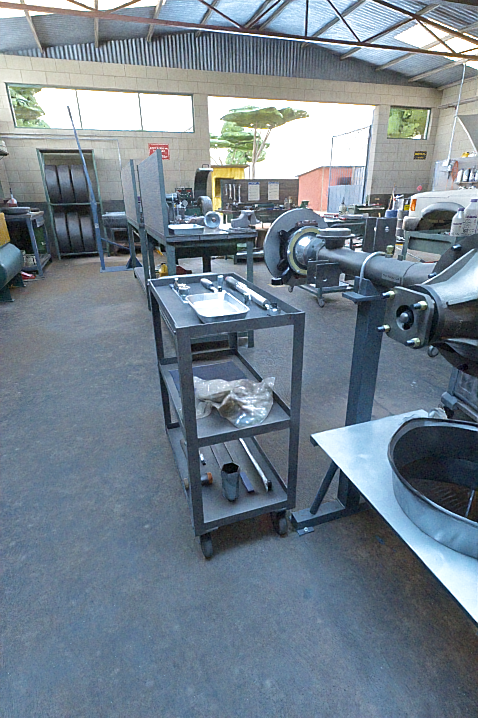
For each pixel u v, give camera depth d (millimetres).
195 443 1068
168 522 1427
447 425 1064
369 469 1053
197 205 8235
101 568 1256
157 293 1251
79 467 1727
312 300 4317
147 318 3800
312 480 1621
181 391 1003
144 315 3896
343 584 1190
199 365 1598
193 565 1260
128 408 2198
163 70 7386
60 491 1588
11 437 1953
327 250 1273
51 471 1705
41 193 7490
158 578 1220
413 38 7269
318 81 8372
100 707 915
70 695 938
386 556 1278
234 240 2668
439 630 1060
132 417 2108
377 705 908
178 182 8215
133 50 7199
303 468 1693
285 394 2317
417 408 2141
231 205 6647
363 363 1174
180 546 1329
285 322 1021
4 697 936
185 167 8150
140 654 1019
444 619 1087
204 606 1134
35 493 1580
